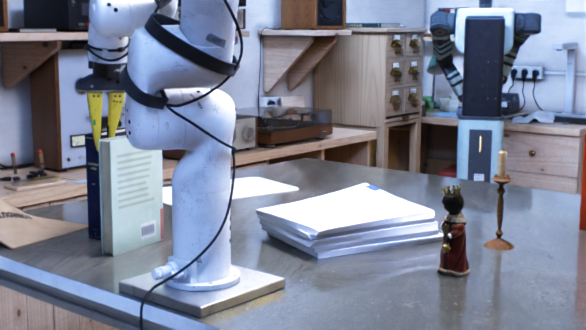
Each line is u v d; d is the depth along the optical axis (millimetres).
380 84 4253
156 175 1679
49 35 2752
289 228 1628
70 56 2975
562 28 4835
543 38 4913
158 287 1351
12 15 3079
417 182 2339
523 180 4469
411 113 4561
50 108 2967
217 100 1320
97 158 1688
